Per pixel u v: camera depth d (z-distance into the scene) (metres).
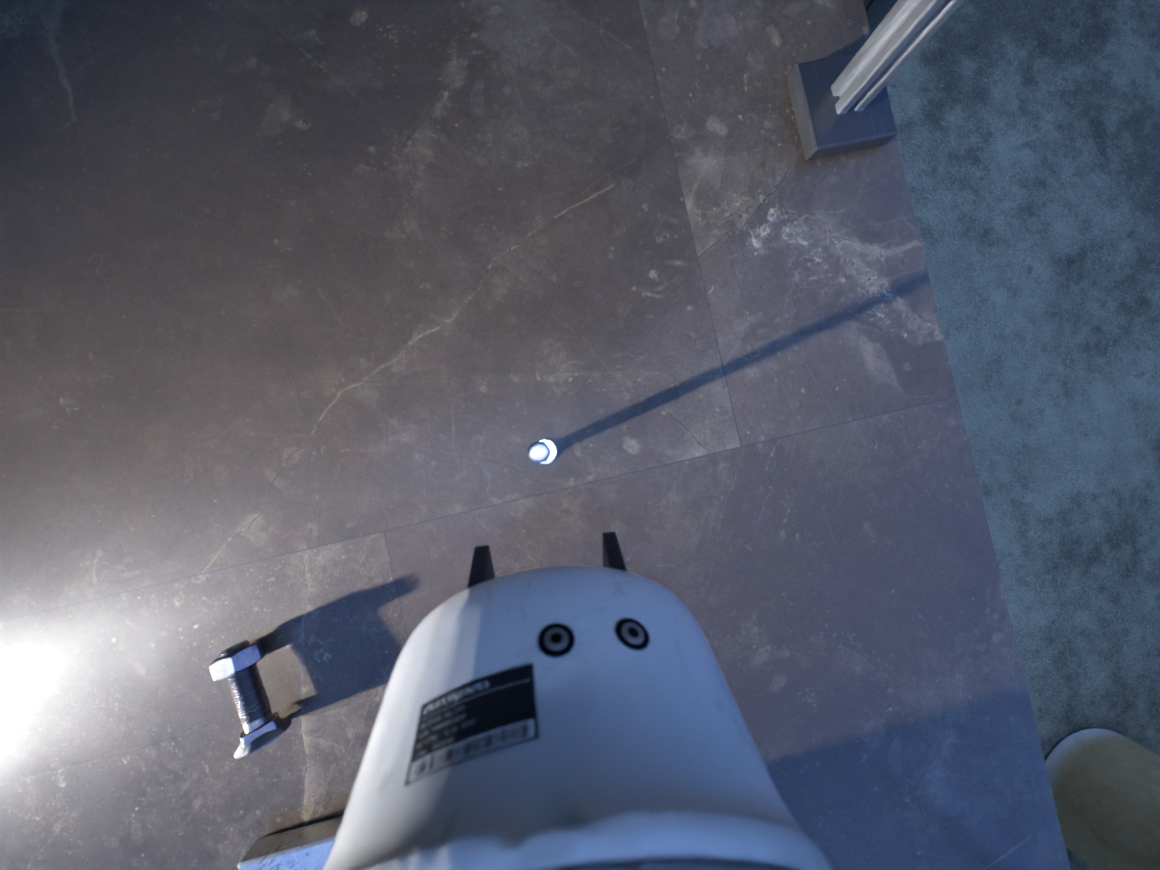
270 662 0.242
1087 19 1.111
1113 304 1.095
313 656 0.243
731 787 0.054
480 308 0.254
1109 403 1.088
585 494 0.255
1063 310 1.087
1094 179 1.101
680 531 0.258
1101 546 1.077
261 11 0.250
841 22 0.272
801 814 0.258
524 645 0.071
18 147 0.240
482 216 0.255
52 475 0.237
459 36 0.257
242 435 0.244
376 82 0.253
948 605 0.267
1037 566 1.065
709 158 0.265
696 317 0.262
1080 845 0.969
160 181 0.245
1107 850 0.919
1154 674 1.076
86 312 0.240
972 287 1.073
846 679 0.262
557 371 0.256
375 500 0.247
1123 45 1.116
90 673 0.236
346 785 0.242
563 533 0.253
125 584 0.238
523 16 0.260
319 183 0.250
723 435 0.261
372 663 0.245
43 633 0.235
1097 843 0.935
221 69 0.248
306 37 0.252
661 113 0.264
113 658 0.237
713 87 0.266
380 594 0.246
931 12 0.198
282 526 0.244
